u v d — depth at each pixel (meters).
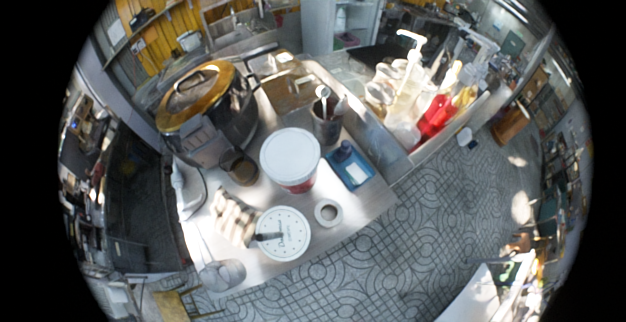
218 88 0.308
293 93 0.435
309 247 0.361
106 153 0.391
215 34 1.137
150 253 0.521
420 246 1.089
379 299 0.913
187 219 0.357
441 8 2.049
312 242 0.367
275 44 1.130
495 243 1.010
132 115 0.899
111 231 0.262
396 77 0.419
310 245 0.363
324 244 0.365
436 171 1.382
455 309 0.627
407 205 1.242
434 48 2.396
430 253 1.056
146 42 0.617
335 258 1.065
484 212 1.181
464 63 2.700
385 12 1.480
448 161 1.435
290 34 1.684
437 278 0.950
